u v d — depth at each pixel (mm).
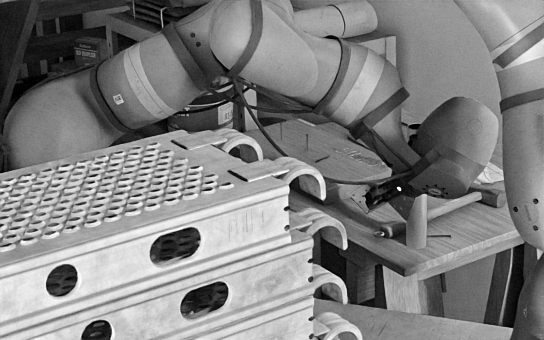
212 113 3577
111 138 2037
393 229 2314
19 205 1158
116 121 1978
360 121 1883
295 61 1808
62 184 1208
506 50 1653
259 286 1209
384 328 2063
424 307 3032
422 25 3183
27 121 1937
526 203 1624
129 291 1111
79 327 1098
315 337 1308
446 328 2054
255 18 1785
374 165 2608
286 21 1824
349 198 2529
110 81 1925
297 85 1834
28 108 1951
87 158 1280
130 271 1109
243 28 1785
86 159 1277
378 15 3339
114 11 4840
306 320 1260
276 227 1197
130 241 1099
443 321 2079
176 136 1339
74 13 4208
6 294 1040
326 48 1839
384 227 2317
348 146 2733
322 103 1864
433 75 3192
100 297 1094
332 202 2503
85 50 4175
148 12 3469
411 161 1882
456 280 3313
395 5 3263
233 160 1257
